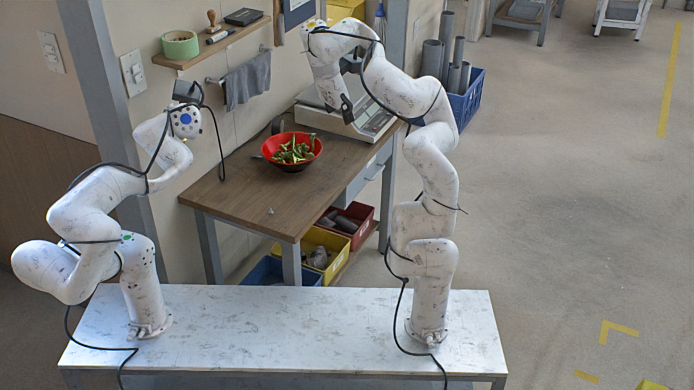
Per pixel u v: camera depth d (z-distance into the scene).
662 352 2.340
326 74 1.571
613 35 5.095
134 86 1.594
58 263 1.182
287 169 1.951
